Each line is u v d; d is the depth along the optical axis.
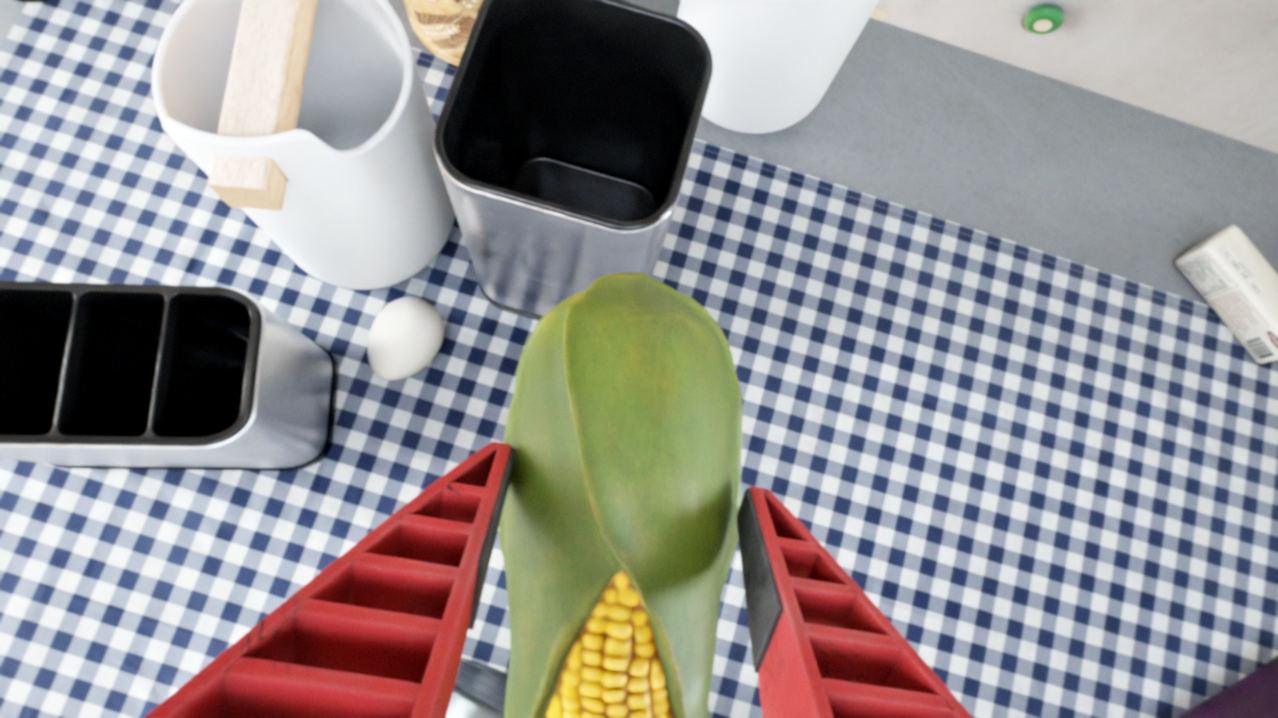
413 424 0.498
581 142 0.490
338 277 0.477
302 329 0.506
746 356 0.528
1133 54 0.710
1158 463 0.537
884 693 0.129
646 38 0.375
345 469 0.489
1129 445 0.538
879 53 0.592
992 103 0.591
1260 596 0.523
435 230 0.481
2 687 0.445
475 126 0.387
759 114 0.526
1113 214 0.579
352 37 0.423
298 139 0.317
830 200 0.560
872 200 0.563
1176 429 0.544
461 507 0.161
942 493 0.519
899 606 0.500
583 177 0.521
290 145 0.318
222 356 0.434
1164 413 0.546
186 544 0.470
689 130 0.347
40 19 0.537
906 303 0.547
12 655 0.449
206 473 0.481
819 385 0.528
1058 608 0.509
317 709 0.110
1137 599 0.515
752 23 0.442
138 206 0.514
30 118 0.521
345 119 0.508
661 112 0.432
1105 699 0.498
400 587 0.136
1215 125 0.761
